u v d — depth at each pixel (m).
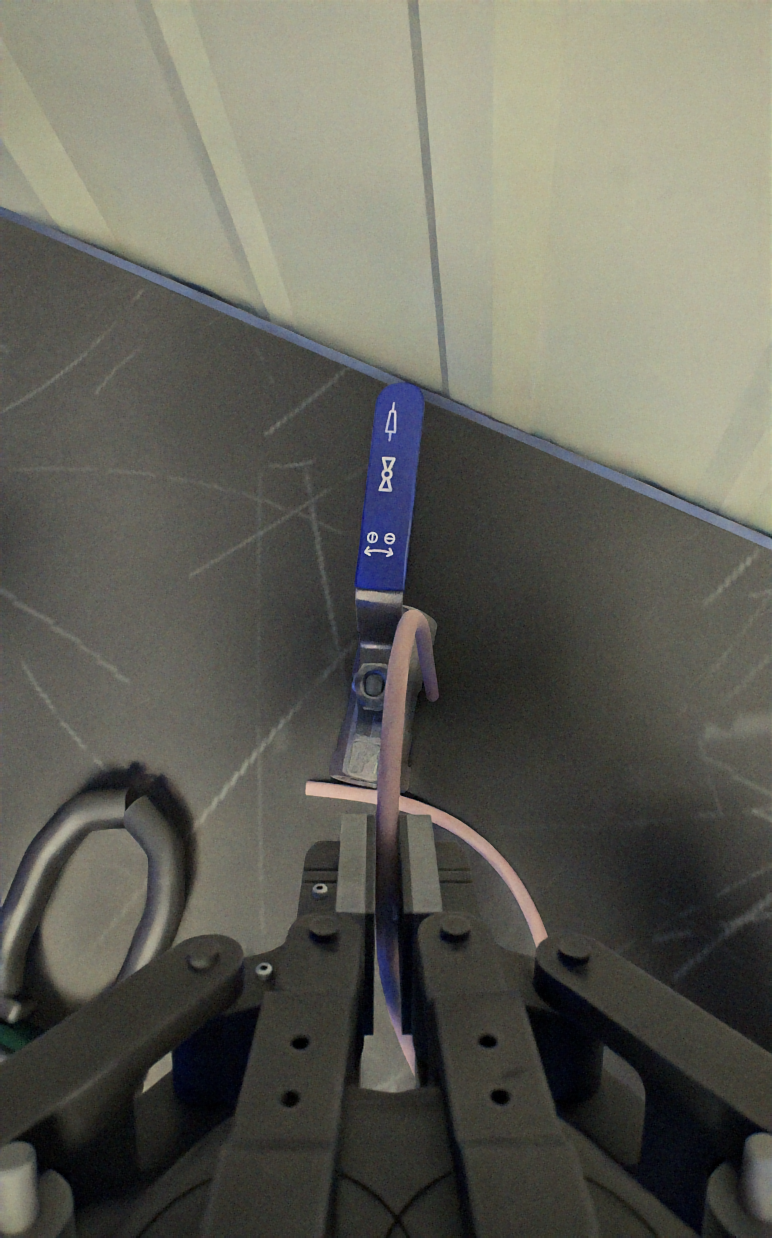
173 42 0.295
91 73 0.337
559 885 0.311
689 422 0.351
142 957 0.295
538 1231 0.086
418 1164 0.104
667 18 0.211
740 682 0.322
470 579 0.340
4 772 0.338
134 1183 0.123
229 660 0.341
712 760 0.316
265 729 0.333
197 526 0.355
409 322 0.385
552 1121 0.102
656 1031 0.124
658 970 0.302
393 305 0.379
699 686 0.323
